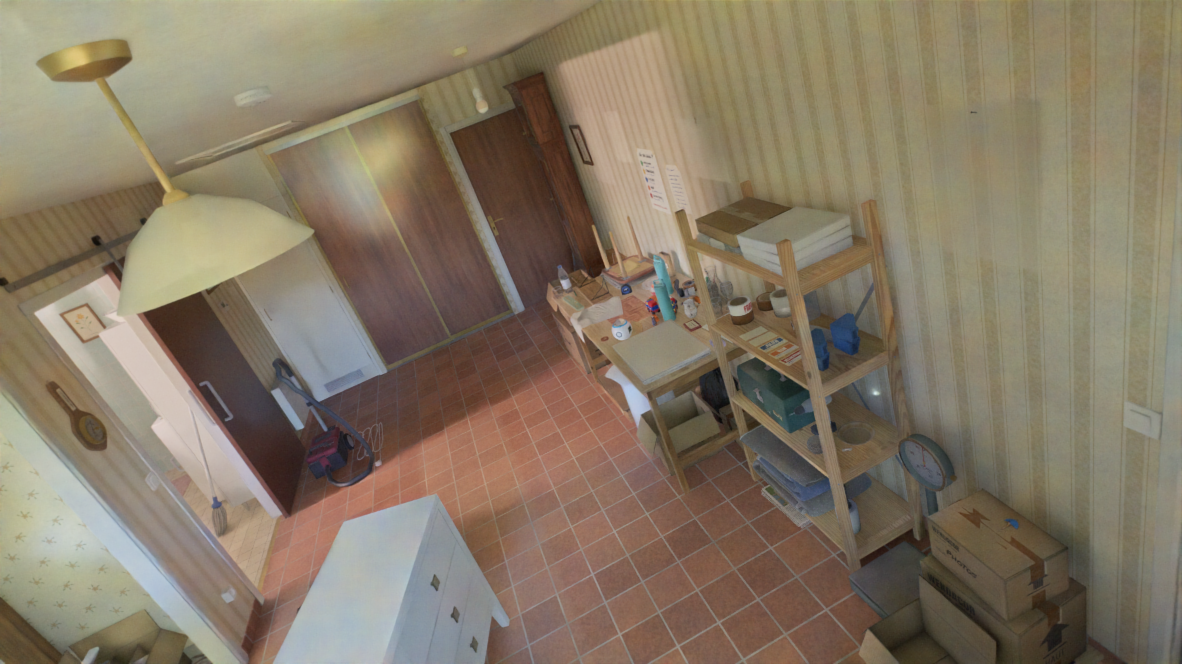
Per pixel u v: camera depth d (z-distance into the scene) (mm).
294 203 5742
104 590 3226
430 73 4290
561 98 5022
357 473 4753
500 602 3083
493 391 5236
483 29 2562
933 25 1565
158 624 3375
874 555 2614
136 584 3271
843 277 2416
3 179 1713
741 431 3104
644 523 3239
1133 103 1225
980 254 1742
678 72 2950
